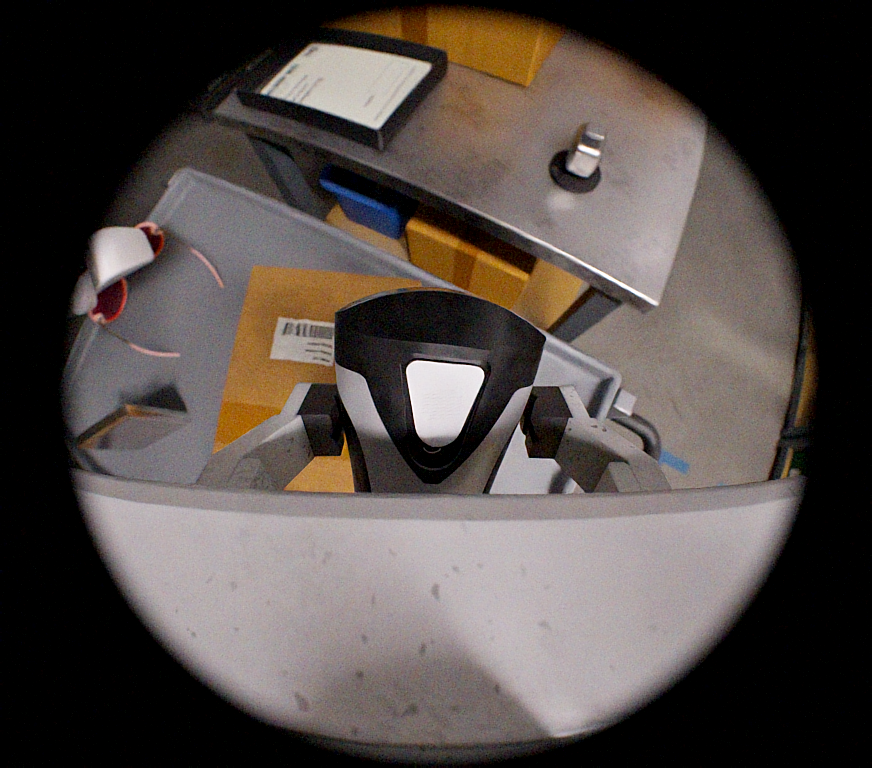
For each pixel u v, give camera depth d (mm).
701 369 1264
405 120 397
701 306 1309
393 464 88
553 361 384
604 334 1281
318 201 1363
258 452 81
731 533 53
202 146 1421
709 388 1251
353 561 51
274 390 370
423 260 725
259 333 381
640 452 80
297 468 96
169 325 386
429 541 54
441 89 415
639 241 379
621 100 420
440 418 86
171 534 52
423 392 83
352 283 392
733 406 1240
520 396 92
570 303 768
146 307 390
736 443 1216
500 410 90
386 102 398
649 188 393
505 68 401
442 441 87
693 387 1251
